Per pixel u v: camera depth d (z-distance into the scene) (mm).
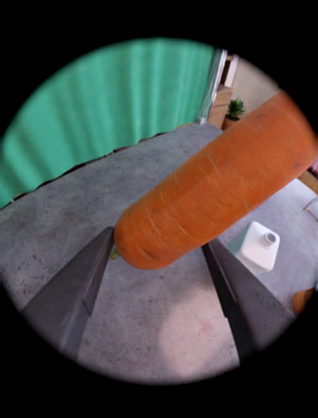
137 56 465
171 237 91
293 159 61
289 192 640
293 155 60
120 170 636
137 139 742
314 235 519
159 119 761
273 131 59
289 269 441
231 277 85
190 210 82
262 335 55
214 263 100
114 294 380
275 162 63
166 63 559
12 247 419
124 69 477
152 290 393
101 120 564
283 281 419
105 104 538
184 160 701
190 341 331
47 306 61
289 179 69
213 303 382
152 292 390
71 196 545
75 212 508
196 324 353
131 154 700
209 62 655
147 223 95
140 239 99
